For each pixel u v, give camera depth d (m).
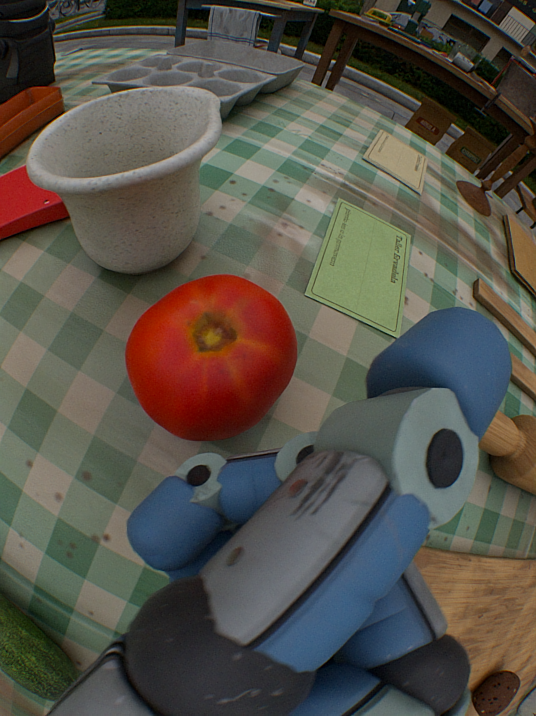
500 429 0.130
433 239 0.212
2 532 0.093
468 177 0.284
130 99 0.091
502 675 0.087
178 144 0.115
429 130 1.083
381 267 0.186
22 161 0.152
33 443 0.112
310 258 0.175
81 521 0.108
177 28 0.711
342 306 0.169
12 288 0.128
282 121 0.221
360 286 0.176
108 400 0.128
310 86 0.268
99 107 0.086
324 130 0.230
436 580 0.119
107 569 0.104
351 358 0.161
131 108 0.095
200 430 0.092
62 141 0.082
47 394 0.121
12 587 0.084
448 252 0.213
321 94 0.264
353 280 0.176
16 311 0.126
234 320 0.092
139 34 1.703
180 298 0.093
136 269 0.132
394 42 0.600
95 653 0.085
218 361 0.088
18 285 0.130
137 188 0.081
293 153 0.205
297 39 2.031
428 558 0.122
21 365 0.120
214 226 0.167
